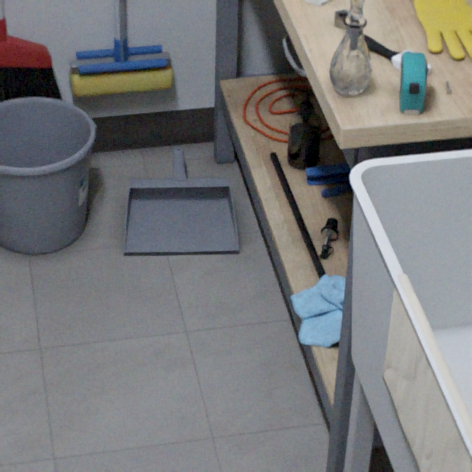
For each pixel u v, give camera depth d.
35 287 2.934
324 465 2.557
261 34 3.214
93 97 3.234
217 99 3.190
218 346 2.803
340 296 2.494
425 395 1.601
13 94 3.107
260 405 2.675
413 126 1.871
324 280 2.570
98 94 3.123
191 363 2.762
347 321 2.170
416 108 1.872
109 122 3.284
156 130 3.326
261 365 2.763
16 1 3.033
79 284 2.945
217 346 2.803
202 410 2.661
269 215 2.752
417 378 1.628
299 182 2.842
